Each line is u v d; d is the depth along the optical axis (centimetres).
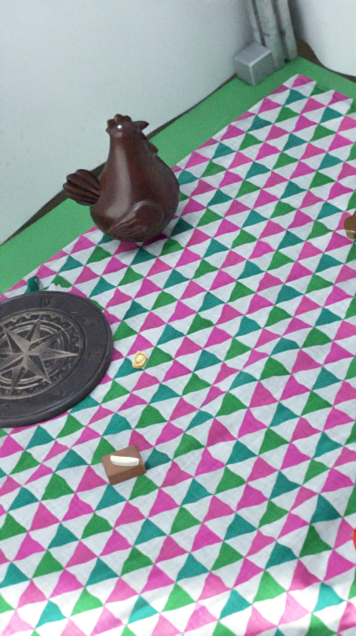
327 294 127.1
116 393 124.5
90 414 123.5
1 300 135.7
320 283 128.2
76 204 143.0
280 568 107.8
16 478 120.3
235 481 115.3
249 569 108.9
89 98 141.6
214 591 108.7
